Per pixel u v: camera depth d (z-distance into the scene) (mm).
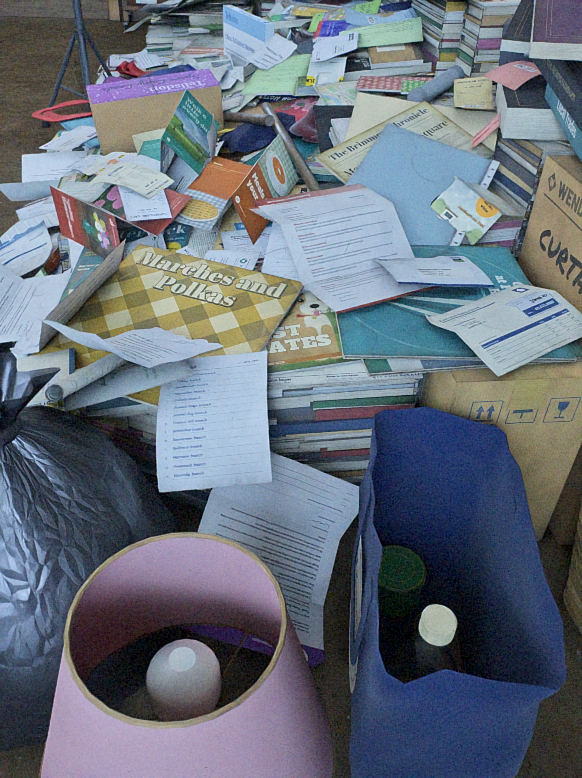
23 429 712
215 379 927
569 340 924
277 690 452
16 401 651
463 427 850
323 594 971
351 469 1049
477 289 1021
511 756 646
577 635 948
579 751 820
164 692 489
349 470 1050
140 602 602
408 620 952
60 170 1915
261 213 1106
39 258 1413
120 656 736
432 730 607
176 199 1244
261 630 655
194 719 410
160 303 1056
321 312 1048
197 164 1314
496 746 641
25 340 1055
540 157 1131
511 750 643
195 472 864
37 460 706
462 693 584
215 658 516
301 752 497
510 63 1317
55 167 1916
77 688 429
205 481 862
